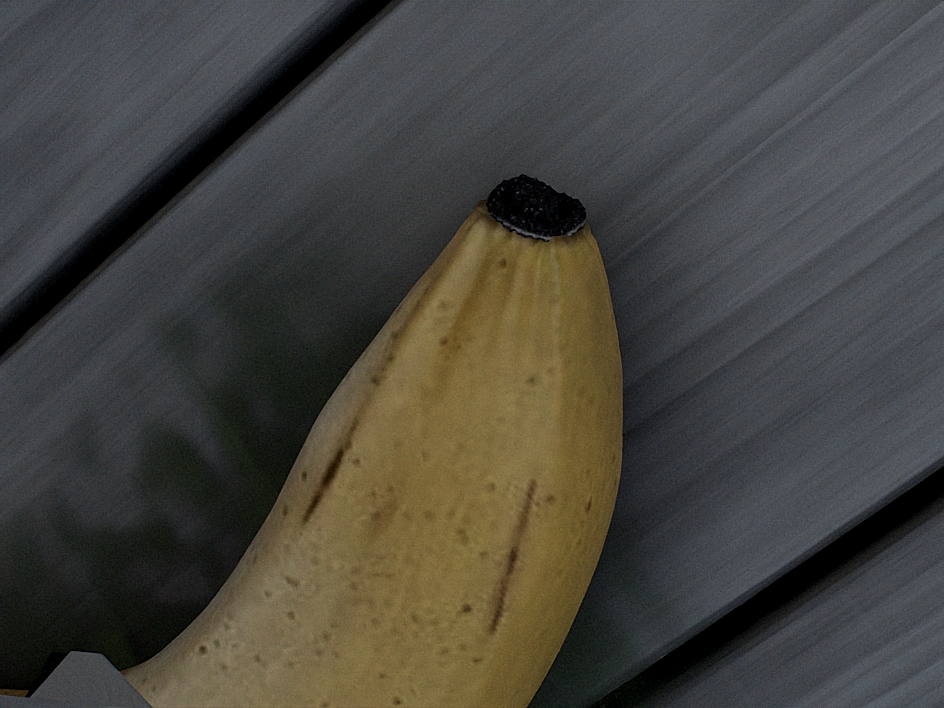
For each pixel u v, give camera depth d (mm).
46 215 311
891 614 276
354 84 289
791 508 279
